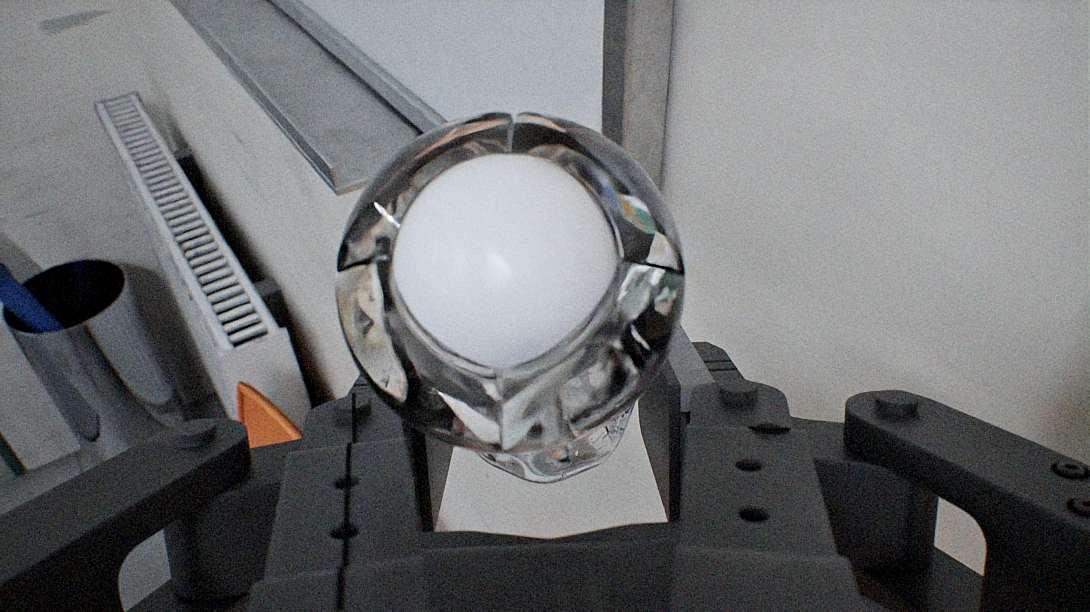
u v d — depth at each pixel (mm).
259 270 1107
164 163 1136
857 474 97
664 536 77
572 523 420
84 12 1297
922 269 170
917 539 98
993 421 170
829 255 192
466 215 68
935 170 159
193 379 1796
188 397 1815
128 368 1406
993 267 156
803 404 222
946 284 167
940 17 146
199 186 1286
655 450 130
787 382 224
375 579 56
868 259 182
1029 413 162
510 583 69
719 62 198
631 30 198
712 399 105
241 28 441
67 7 1280
